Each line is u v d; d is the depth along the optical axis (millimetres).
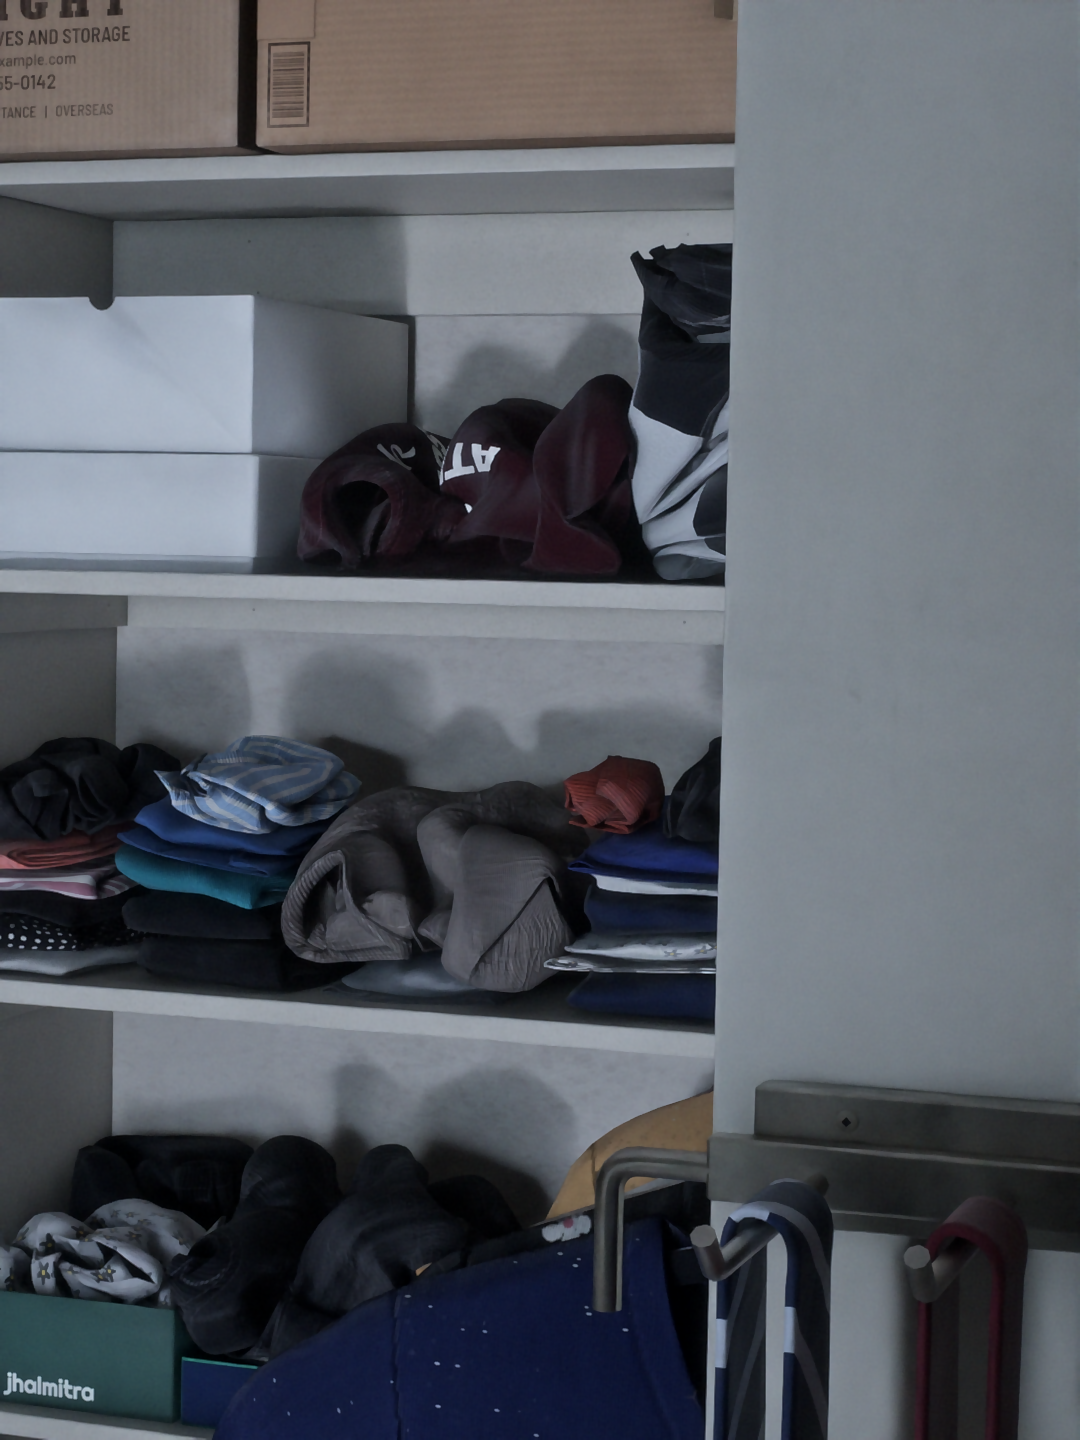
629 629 2595
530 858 2301
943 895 767
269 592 2323
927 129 758
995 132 752
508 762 2659
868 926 774
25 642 2616
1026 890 760
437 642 2675
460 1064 2689
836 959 777
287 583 2317
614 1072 2641
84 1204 2676
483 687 2663
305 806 2456
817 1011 780
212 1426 2405
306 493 2339
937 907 768
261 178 2391
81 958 2455
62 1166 2717
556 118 2257
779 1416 789
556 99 2255
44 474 2411
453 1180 2518
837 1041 778
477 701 2666
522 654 2649
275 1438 926
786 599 777
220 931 2382
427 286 2641
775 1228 696
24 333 2423
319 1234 2410
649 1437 884
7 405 2431
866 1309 779
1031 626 756
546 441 2264
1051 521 753
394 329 2618
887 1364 778
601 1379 889
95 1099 2774
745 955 785
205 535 2369
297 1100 2744
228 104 2346
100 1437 2411
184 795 2419
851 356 768
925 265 760
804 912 779
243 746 2520
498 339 2641
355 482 2448
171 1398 2417
